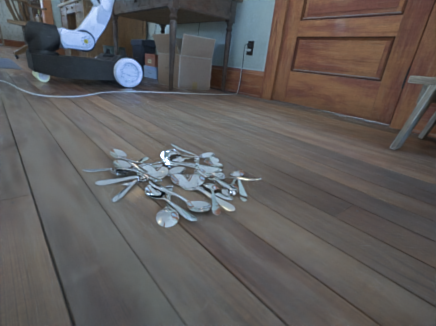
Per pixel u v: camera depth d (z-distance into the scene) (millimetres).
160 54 2280
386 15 1399
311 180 610
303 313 271
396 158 866
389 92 1440
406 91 1365
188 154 686
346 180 633
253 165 661
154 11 2107
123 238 356
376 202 536
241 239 375
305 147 872
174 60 2100
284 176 615
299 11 1763
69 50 3608
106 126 857
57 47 1707
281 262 339
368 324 268
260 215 442
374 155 871
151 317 248
